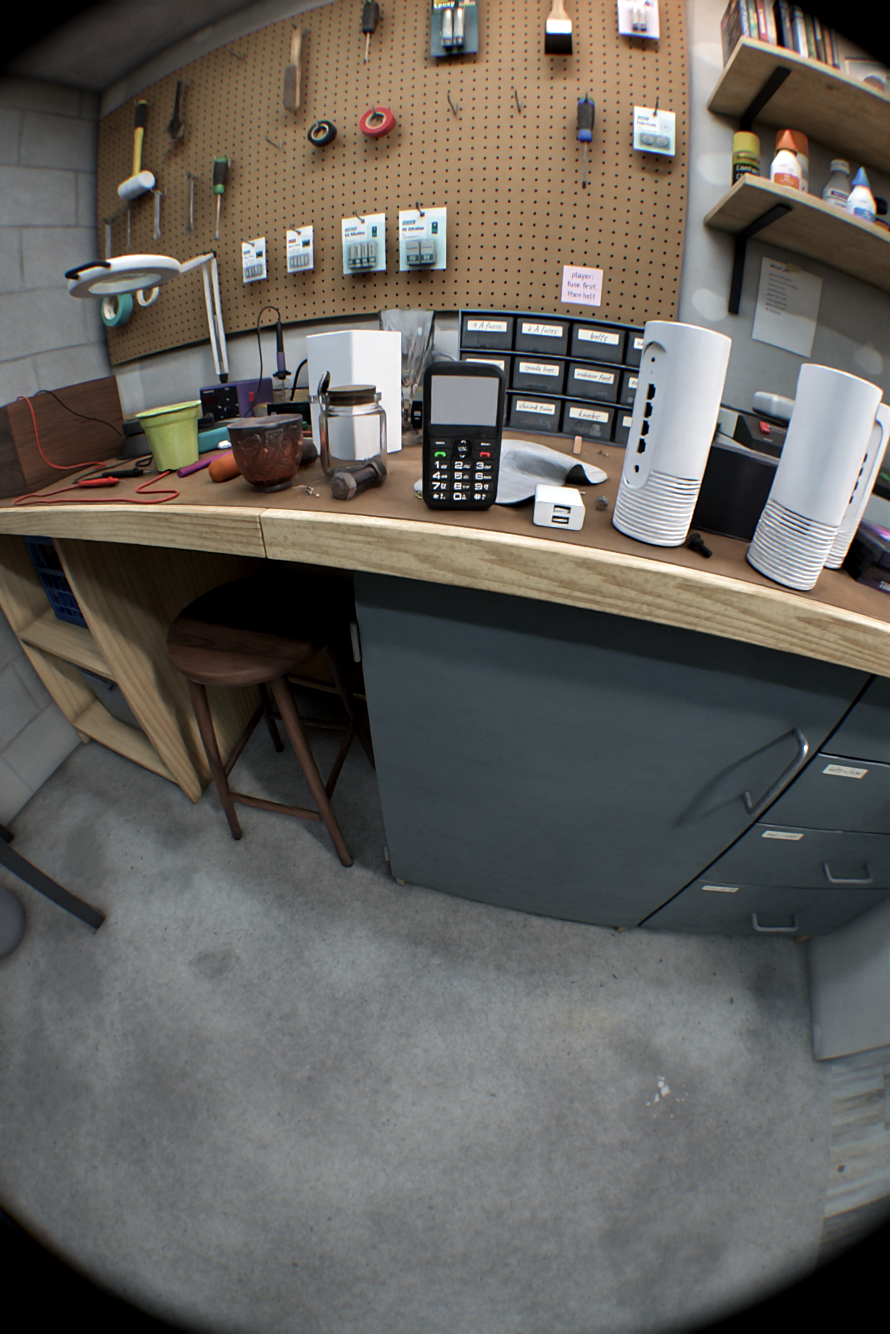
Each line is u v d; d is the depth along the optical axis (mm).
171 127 434
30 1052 419
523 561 300
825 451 201
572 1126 476
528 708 443
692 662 353
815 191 327
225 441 593
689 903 624
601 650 376
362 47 329
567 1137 458
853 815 397
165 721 915
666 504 279
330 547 339
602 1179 374
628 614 299
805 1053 477
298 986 711
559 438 670
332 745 1262
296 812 869
